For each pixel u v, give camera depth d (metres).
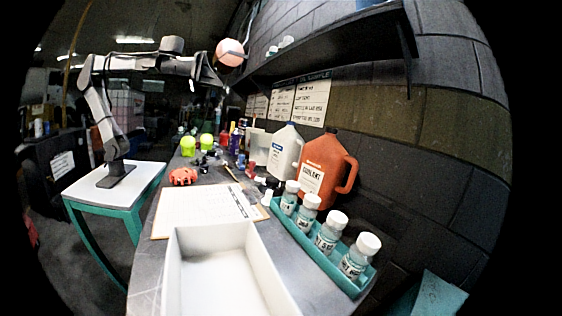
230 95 2.437
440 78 0.189
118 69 0.257
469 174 0.130
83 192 0.211
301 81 0.752
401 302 0.123
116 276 0.285
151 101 10.606
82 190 0.214
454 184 0.171
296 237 0.296
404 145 0.318
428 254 0.190
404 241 0.275
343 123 0.528
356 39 0.304
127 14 2.336
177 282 0.132
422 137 0.266
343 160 0.390
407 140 0.309
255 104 1.349
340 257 0.242
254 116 1.107
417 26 0.197
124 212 0.251
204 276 0.172
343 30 0.286
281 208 0.379
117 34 3.402
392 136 0.353
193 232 0.193
